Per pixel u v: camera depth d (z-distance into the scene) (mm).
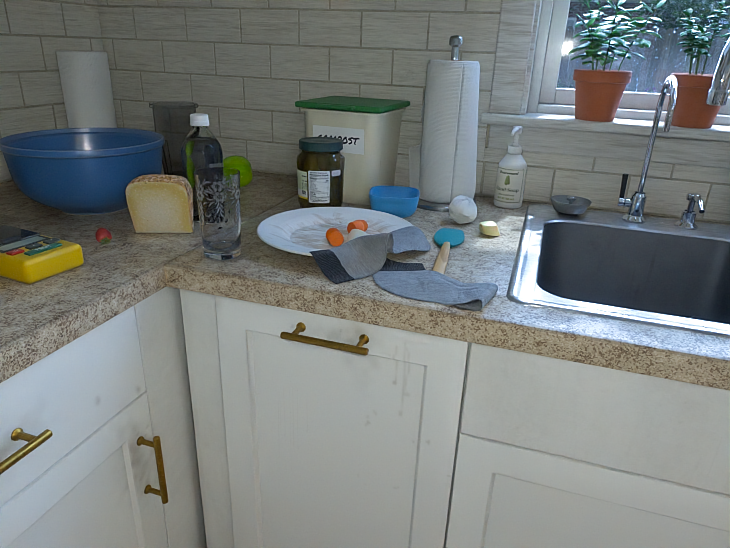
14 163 938
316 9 1239
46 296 702
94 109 1232
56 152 906
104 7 1403
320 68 1282
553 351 676
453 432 776
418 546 875
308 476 908
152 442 836
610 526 759
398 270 821
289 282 771
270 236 886
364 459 857
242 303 813
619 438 699
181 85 1412
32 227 953
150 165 1022
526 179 1225
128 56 1431
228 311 827
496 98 1177
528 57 1133
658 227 1077
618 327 678
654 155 1122
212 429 956
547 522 790
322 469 892
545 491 772
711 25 1052
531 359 699
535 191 1228
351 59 1253
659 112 1027
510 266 859
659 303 1093
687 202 1139
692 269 1055
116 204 1012
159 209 920
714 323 692
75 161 922
